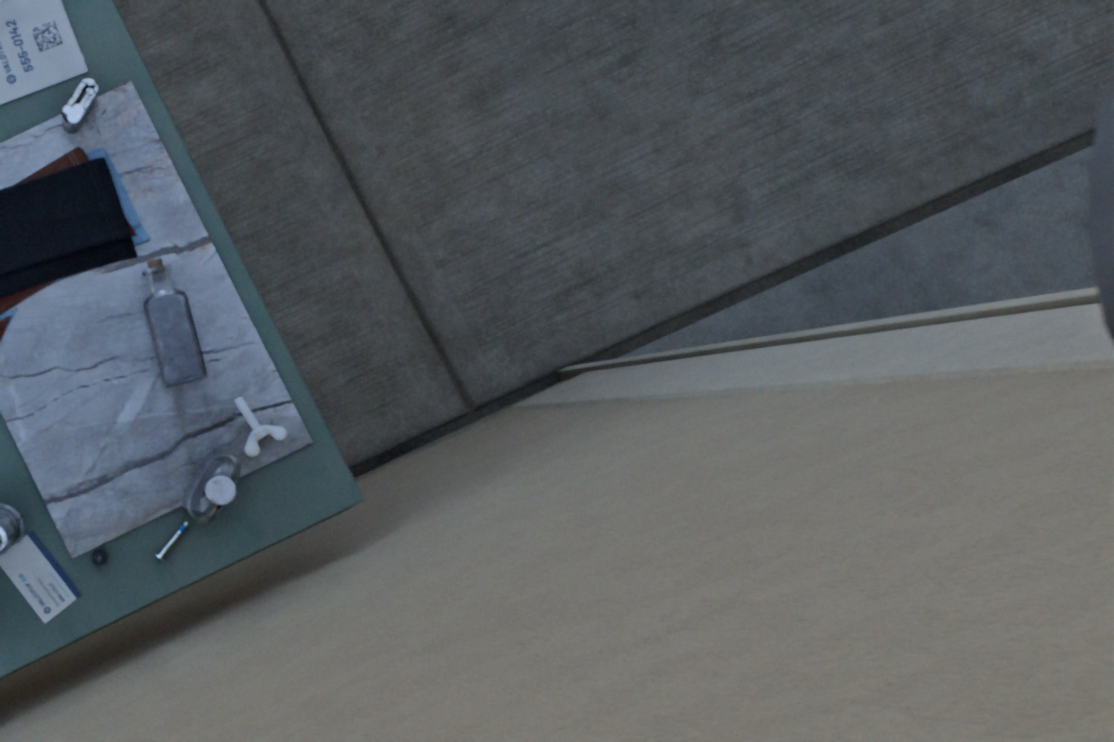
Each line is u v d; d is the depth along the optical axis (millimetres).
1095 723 525
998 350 1099
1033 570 677
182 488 1472
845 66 2237
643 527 1049
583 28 2243
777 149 2228
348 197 2224
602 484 1264
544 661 841
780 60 2238
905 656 638
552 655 846
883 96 2233
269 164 2229
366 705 917
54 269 1478
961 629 643
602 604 903
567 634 873
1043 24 2240
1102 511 715
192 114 2235
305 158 2229
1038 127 2228
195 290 1487
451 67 2239
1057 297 1167
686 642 769
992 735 543
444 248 2218
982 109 2231
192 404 1478
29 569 1468
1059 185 2222
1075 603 625
